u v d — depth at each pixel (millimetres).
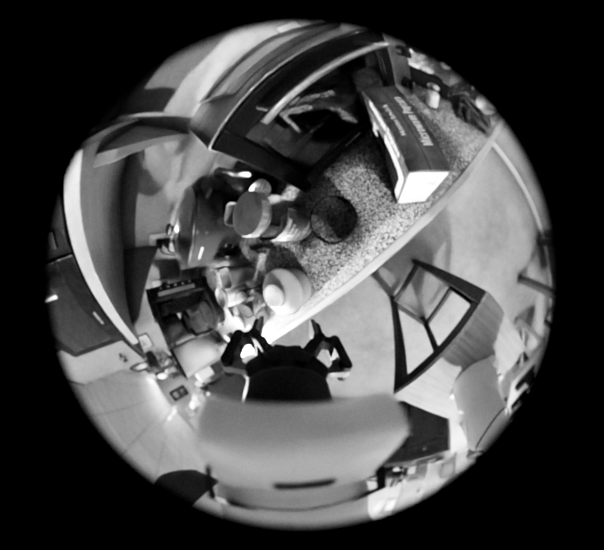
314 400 72
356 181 268
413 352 994
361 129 192
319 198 319
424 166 100
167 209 391
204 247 370
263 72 51
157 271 563
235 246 502
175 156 256
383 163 226
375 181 248
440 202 184
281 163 197
